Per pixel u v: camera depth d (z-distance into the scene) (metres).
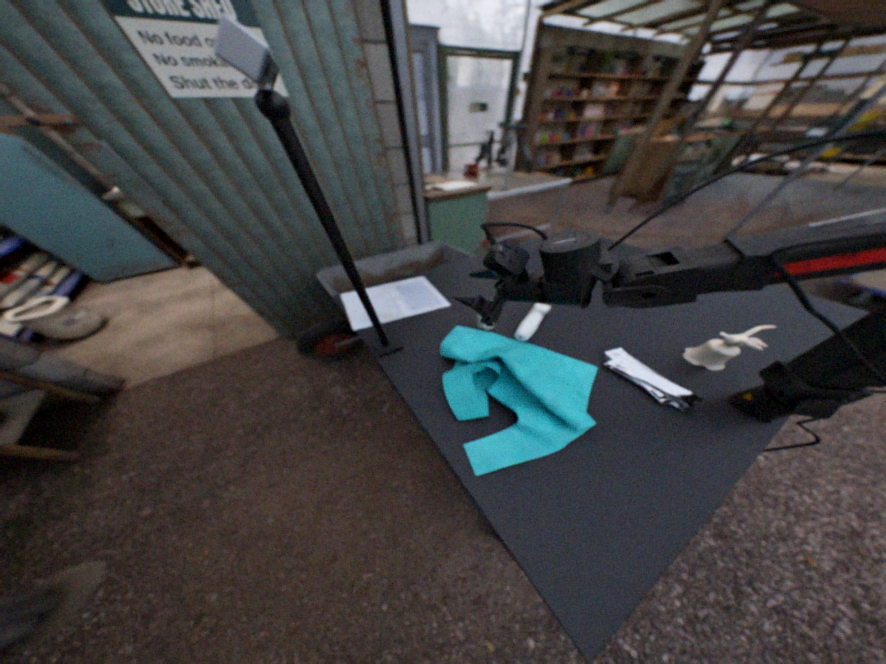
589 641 0.248
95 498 1.009
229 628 0.736
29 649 0.716
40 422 1.286
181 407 1.329
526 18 3.075
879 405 1.195
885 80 5.216
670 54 4.491
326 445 1.145
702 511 0.324
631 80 4.235
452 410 0.450
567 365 0.508
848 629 0.693
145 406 1.343
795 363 0.345
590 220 3.394
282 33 0.815
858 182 4.440
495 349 0.505
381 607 0.757
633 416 0.429
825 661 0.656
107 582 0.818
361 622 0.734
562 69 3.695
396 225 1.527
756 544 0.836
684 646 0.682
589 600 0.269
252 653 0.699
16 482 1.069
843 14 2.699
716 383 0.474
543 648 0.688
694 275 0.240
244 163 0.992
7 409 1.114
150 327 1.879
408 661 0.680
